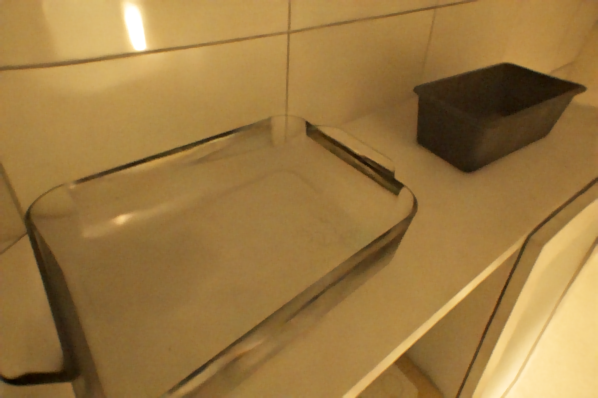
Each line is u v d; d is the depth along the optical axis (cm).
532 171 51.7
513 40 85.6
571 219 44.4
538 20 89.0
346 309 32.2
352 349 29.4
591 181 51.0
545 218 44.2
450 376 56.7
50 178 36.4
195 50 40.0
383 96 63.9
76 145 36.6
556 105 54.1
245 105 46.7
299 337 29.8
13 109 32.6
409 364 62.5
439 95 55.8
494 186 48.3
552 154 55.6
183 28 38.2
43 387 26.1
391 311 32.4
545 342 145.5
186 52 39.4
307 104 53.3
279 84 48.7
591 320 131.2
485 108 64.1
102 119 37.0
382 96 63.7
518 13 81.7
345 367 28.2
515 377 90.4
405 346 30.9
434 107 50.6
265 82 47.2
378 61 59.3
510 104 63.9
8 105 32.3
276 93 49.0
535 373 152.5
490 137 47.2
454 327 53.5
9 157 33.8
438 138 51.7
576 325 135.1
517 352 72.0
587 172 52.2
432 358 58.9
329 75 53.8
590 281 127.8
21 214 36.5
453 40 70.3
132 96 37.9
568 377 142.8
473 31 73.4
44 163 35.5
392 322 31.5
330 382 27.3
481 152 48.2
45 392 25.9
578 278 76.1
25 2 30.4
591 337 132.8
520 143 54.4
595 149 57.3
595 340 132.2
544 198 46.9
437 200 45.2
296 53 48.4
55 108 34.2
